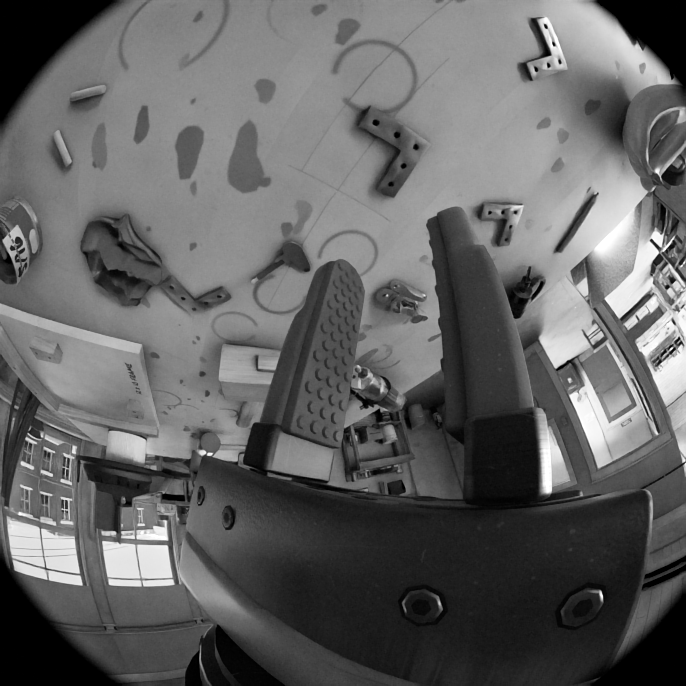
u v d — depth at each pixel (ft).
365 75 0.335
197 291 0.750
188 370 1.127
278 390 0.178
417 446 12.111
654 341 8.964
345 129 0.450
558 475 14.708
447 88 0.364
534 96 0.337
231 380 0.923
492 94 0.362
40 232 0.277
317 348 0.194
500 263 0.943
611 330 6.231
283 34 0.215
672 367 7.214
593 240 0.869
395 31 0.233
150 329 0.821
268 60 0.264
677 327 6.660
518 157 0.529
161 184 0.423
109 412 1.242
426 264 0.885
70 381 0.830
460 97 0.383
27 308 0.414
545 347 10.622
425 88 0.368
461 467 11.960
